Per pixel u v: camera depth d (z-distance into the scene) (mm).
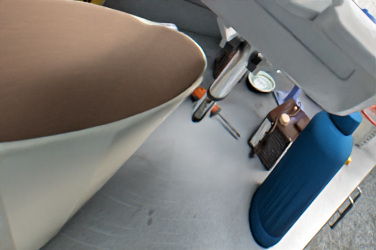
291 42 95
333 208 281
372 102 88
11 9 97
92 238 134
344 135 183
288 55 101
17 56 106
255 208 202
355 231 1067
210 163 228
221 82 156
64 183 79
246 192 225
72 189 87
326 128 185
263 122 281
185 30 474
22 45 106
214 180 215
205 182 207
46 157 62
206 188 203
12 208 69
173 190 184
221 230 180
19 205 71
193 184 199
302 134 205
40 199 76
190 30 484
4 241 82
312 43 92
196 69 146
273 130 274
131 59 155
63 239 126
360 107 95
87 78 140
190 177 203
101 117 151
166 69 160
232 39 136
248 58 146
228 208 200
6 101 110
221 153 248
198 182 203
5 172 56
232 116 318
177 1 429
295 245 208
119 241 139
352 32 70
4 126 113
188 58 159
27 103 119
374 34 92
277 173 202
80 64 133
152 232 153
